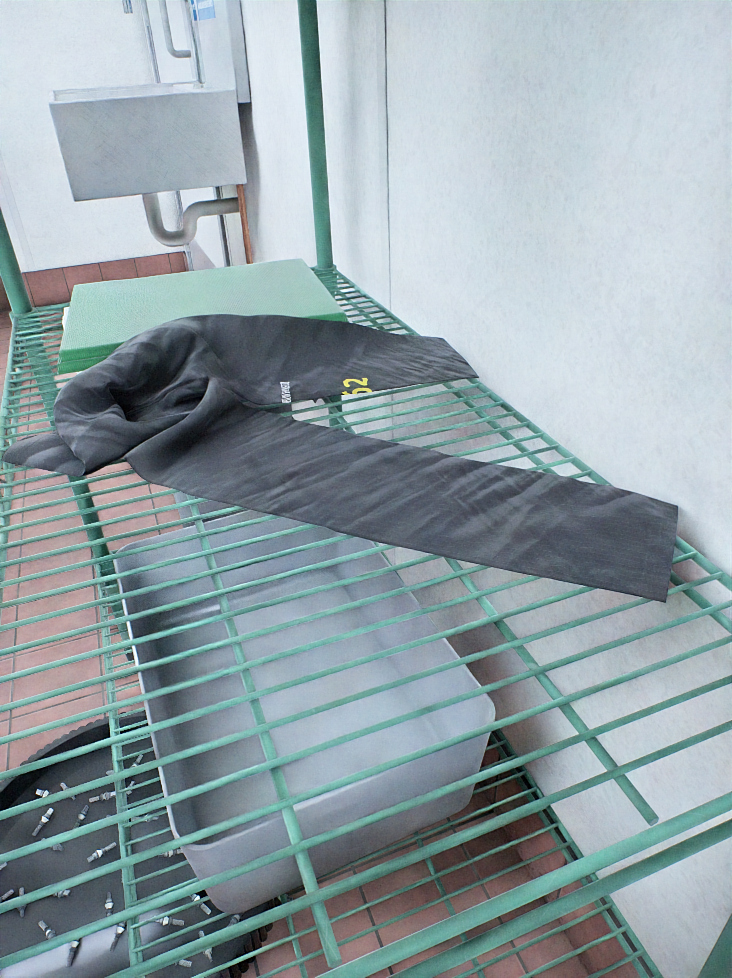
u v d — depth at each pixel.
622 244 0.498
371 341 0.743
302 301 0.760
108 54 2.661
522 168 0.589
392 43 0.760
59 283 3.004
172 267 3.138
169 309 0.757
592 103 0.493
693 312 0.451
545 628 0.741
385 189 0.864
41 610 1.390
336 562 0.454
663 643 0.559
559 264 0.572
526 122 0.570
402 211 0.837
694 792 0.566
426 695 0.826
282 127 1.230
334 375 0.693
